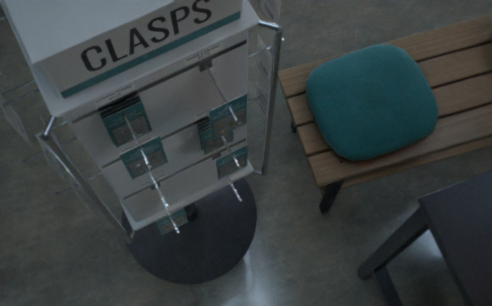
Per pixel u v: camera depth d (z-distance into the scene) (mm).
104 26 752
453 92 1845
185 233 2123
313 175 1760
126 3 763
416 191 2206
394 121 1738
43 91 844
